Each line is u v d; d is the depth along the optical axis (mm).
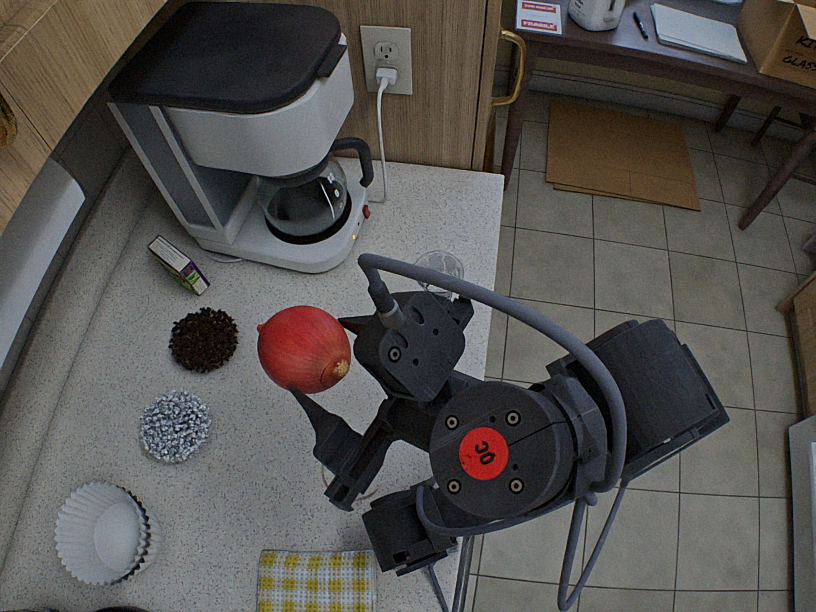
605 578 1328
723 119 2087
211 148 547
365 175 730
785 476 1422
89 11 282
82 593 548
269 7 555
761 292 1753
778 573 1276
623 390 251
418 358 258
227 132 516
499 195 829
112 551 538
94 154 703
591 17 1281
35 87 255
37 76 255
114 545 542
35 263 367
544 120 2192
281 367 367
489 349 1685
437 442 232
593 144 2097
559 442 207
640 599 1289
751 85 1316
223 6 564
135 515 560
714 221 1914
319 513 604
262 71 491
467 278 756
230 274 772
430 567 551
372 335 254
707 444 1497
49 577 556
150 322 736
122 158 769
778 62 1207
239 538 590
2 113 199
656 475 1463
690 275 1796
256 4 561
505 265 1836
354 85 736
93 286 735
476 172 854
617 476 211
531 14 1365
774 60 1206
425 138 812
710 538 1355
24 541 577
